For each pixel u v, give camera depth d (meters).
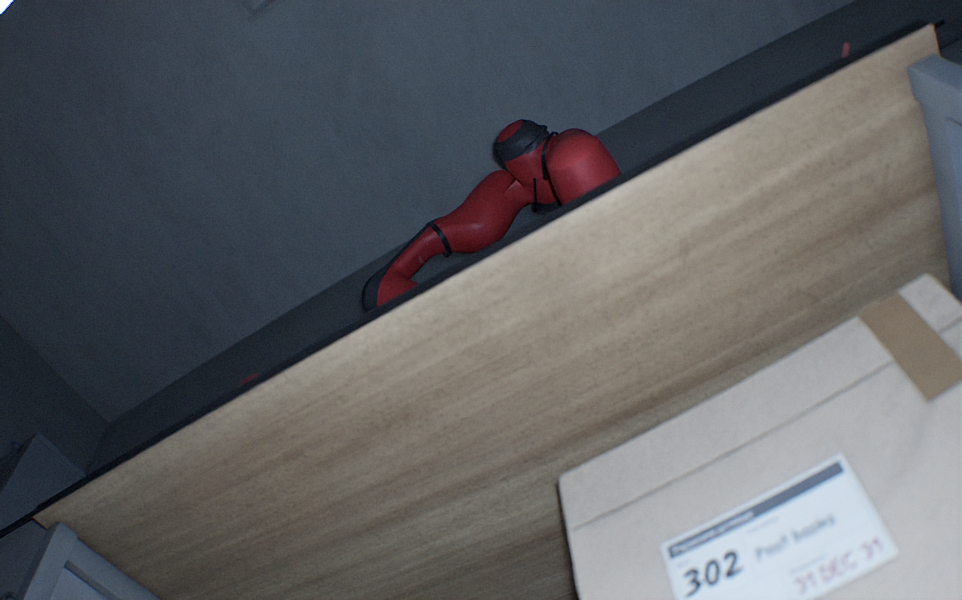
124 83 2.376
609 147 2.467
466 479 0.861
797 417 0.540
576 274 0.699
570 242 0.678
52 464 1.584
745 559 0.474
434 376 0.764
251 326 3.045
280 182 2.666
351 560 0.949
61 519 0.890
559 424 0.815
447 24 2.359
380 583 0.985
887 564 0.400
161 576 0.969
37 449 1.558
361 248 2.856
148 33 2.278
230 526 0.899
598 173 0.981
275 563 0.950
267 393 0.766
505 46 2.416
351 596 1.003
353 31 2.352
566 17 2.363
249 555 0.938
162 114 2.464
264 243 2.814
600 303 0.721
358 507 0.883
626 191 0.649
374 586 0.989
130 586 0.961
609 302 0.721
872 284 0.726
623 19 2.373
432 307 0.712
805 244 0.692
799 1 2.331
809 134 0.621
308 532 0.910
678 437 0.605
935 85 0.538
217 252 2.823
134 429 3.031
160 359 3.124
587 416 0.811
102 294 2.900
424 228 1.343
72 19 2.205
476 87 2.500
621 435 0.833
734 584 0.464
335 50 2.386
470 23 2.362
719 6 2.347
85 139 2.485
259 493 0.861
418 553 0.945
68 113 2.414
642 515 0.568
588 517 0.599
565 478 0.653
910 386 0.486
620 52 2.444
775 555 0.461
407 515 0.896
